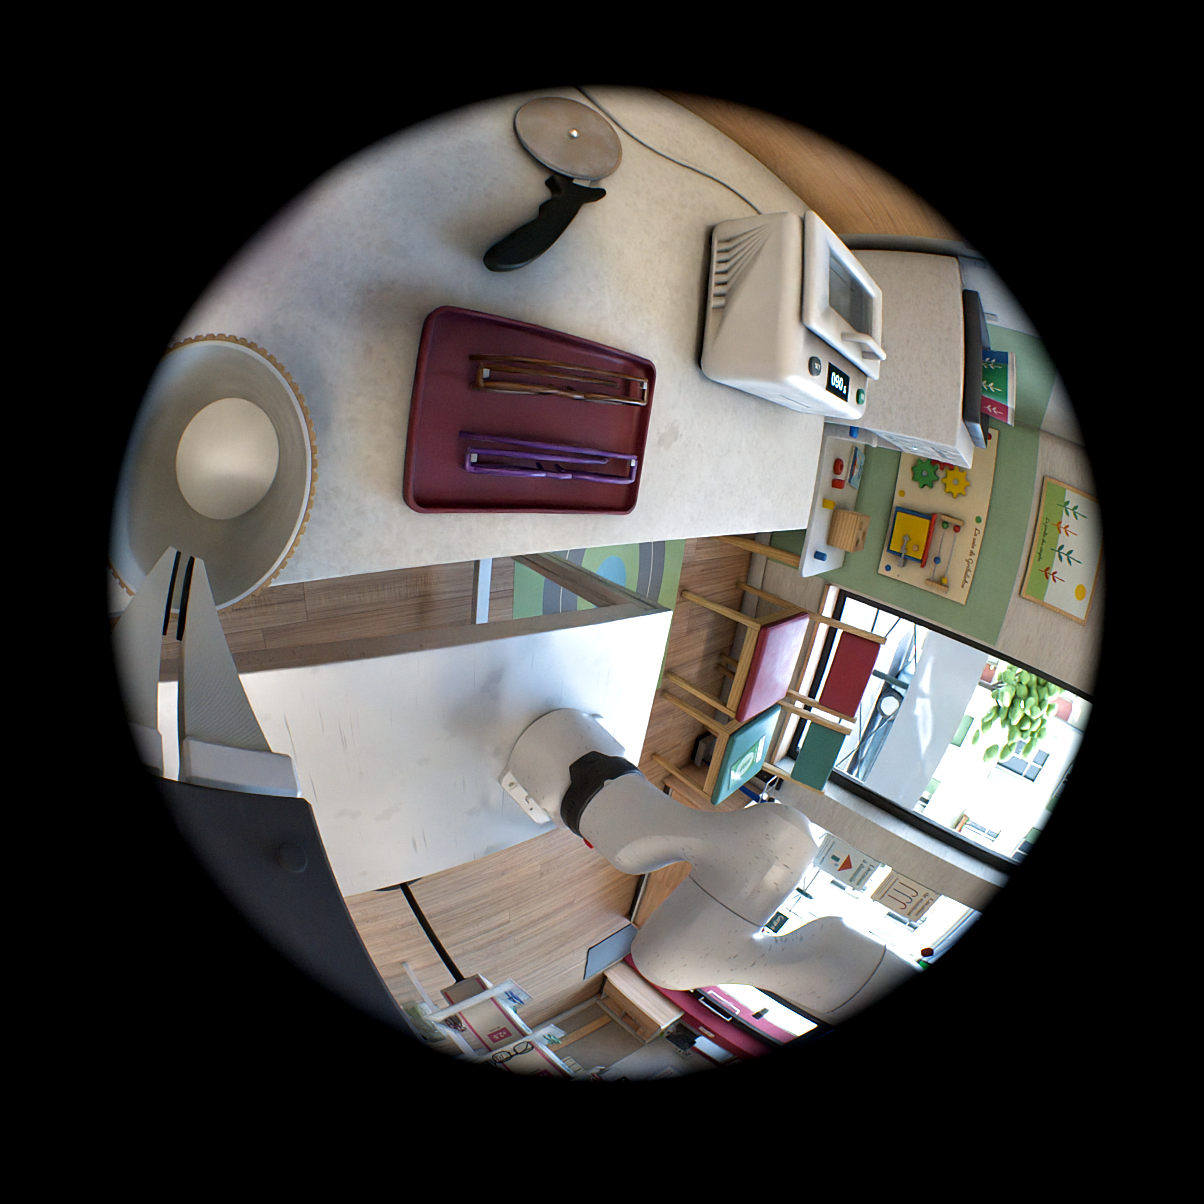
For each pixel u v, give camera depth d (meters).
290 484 0.159
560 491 0.334
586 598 0.812
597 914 2.661
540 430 0.306
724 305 0.340
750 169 0.338
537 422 0.302
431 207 0.197
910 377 0.494
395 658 0.435
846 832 1.947
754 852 0.379
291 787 0.077
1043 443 1.059
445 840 0.553
